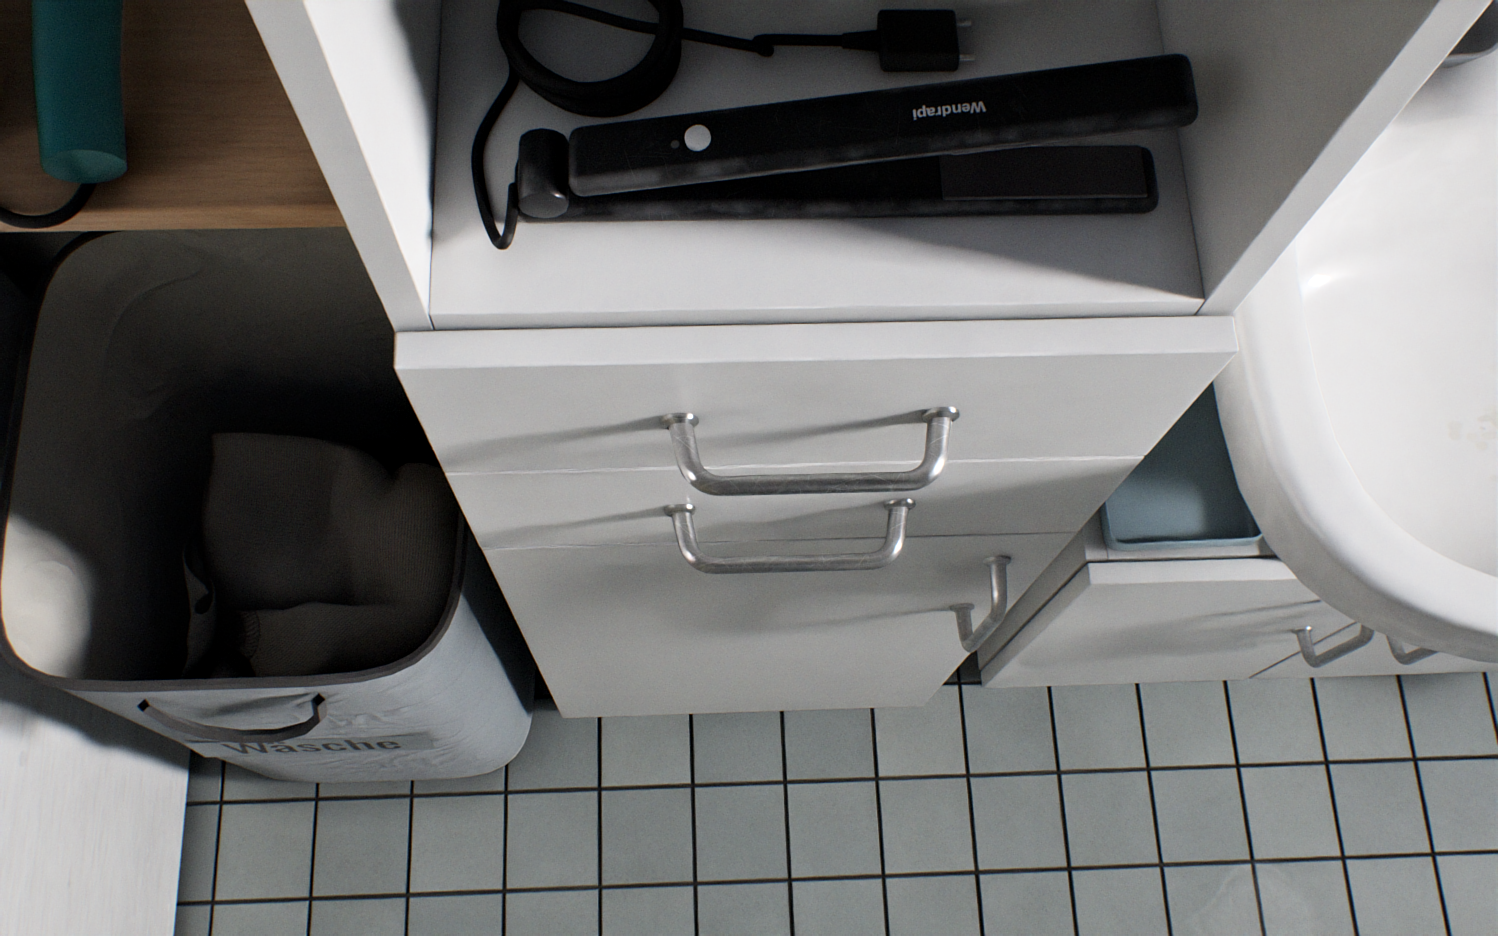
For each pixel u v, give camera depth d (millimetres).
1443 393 918
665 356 620
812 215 627
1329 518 738
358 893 1466
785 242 630
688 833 1500
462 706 1157
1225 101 602
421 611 1174
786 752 1534
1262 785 1542
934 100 584
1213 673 1477
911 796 1523
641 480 765
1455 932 1498
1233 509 1125
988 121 577
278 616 1189
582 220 622
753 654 1199
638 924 1467
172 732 1134
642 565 924
